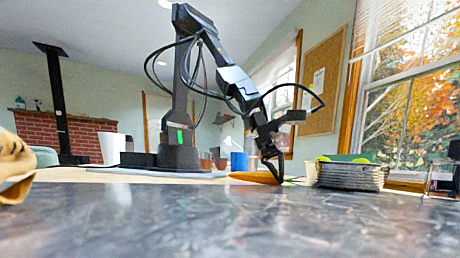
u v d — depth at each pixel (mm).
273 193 393
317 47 1977
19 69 3742
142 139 4736
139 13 2528
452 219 260
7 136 209
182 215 201
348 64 1667
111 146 834
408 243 162
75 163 3699
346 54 1704
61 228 148
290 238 156
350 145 1762
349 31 1669
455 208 349
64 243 124
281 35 2537
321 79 1947
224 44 3084
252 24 2600
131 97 4491
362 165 495
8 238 126
